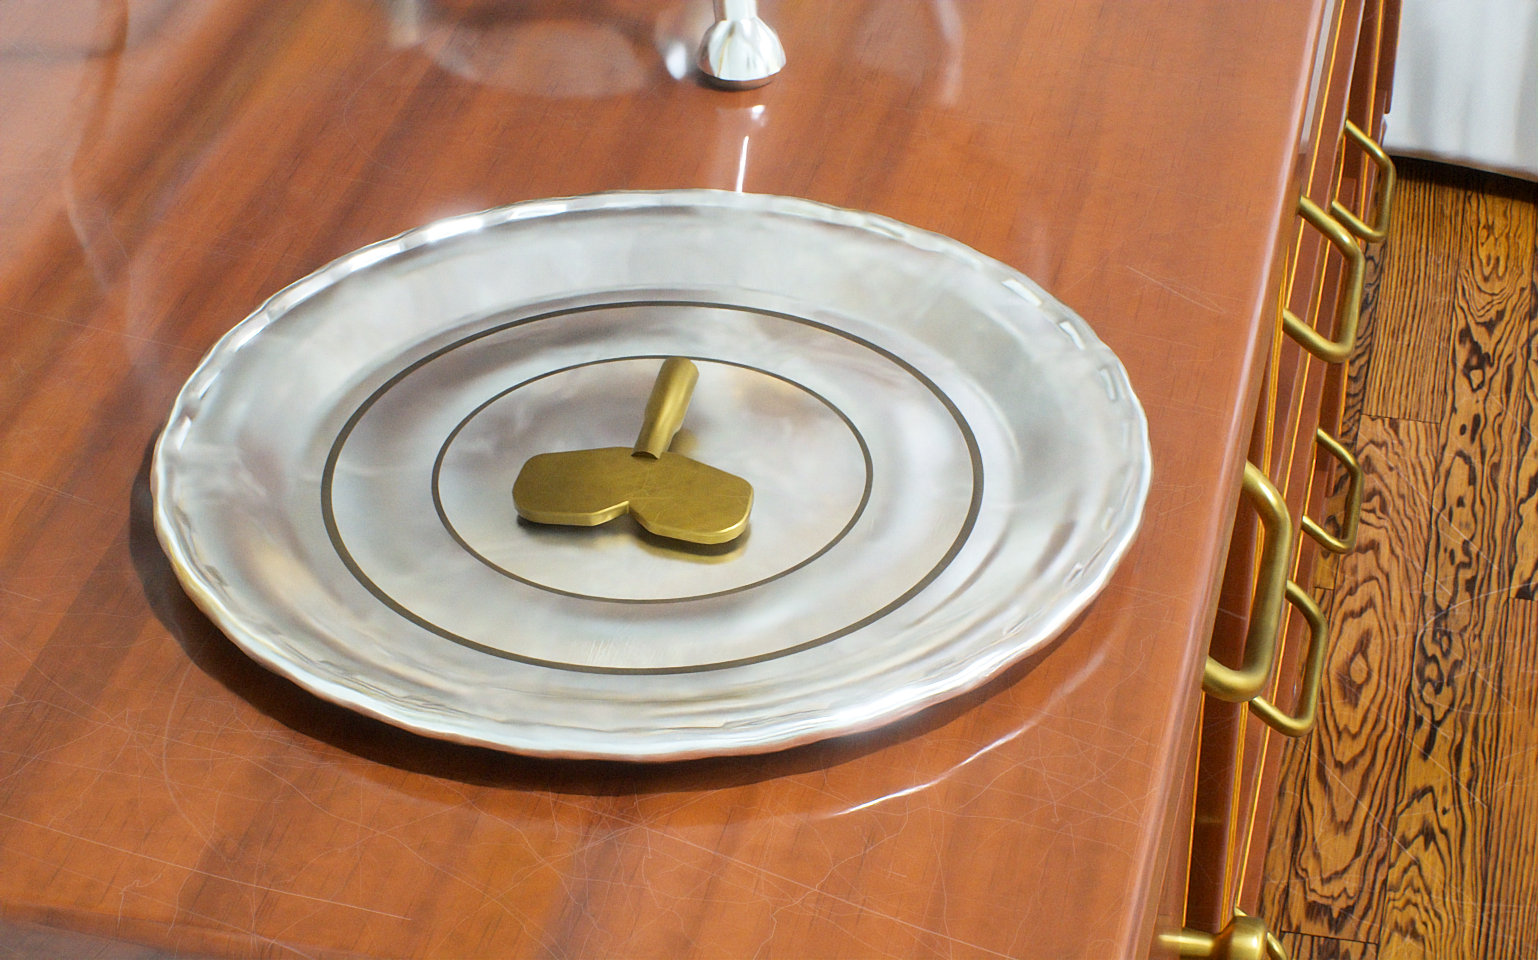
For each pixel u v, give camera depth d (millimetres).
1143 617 660
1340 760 2066
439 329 748
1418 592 2207
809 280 758
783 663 647
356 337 739
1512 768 2056
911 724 633
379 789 620
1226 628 1121
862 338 743
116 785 622
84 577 676
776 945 583
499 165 813
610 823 611
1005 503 690
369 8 885
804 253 761
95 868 603
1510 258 2559
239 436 702
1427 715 2101
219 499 682
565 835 609
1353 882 1972
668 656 649
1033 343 725
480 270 759
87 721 638
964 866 600
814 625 657
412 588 669
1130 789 616
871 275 754
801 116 831
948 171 807
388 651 645
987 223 786
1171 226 784
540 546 680
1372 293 2519
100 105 843
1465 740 2079
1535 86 2551
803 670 645
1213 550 681
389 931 588
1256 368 744
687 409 720
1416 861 1986
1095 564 654
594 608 662
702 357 737
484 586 669
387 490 697
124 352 746
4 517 694
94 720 638
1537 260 2556
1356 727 2092
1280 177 804
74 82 854
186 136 829
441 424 717
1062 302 735
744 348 740
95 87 851
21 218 797
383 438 713
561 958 582
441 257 759
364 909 593
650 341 743
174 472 686
